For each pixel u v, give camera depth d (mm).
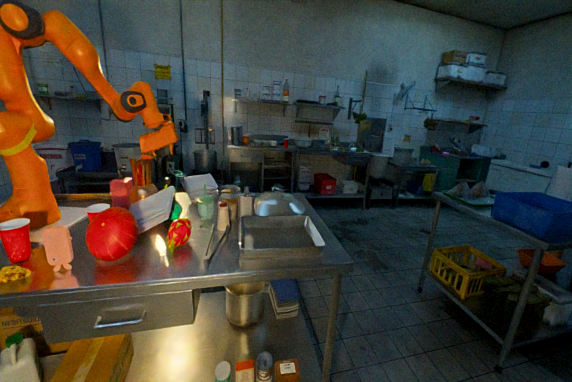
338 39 3748
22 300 663
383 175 4017
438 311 1971
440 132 4697
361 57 3915
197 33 3251
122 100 1048
